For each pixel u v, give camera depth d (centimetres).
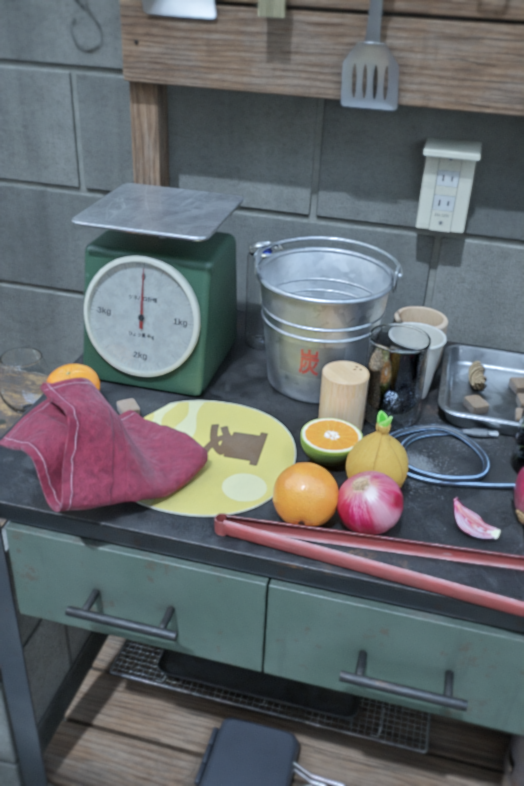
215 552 86.2
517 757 119.8
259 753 122.1
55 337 148.5
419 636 83.6
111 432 85.3
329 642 87.6
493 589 79.3
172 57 109.0
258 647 91.1
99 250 105.2
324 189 120.7
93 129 125.5
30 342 150.7
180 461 91.9
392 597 82.7
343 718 129.1
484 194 114.9
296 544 81.5
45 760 123.7
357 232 122.8
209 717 131.5
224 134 120.4
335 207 121.7
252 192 123.9
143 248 105.1
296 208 123.4
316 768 124.2
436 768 125.0
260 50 105.5
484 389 112.9
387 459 87.1
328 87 105.6
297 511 82.4
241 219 126.7
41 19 118.7
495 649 81.7
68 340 148.1
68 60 120.8
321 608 85.2
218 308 109.2
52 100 124.8
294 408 107.4
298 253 113.1
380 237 122.2
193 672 136.8
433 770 124.7
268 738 124.4
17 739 115.8
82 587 93.9
